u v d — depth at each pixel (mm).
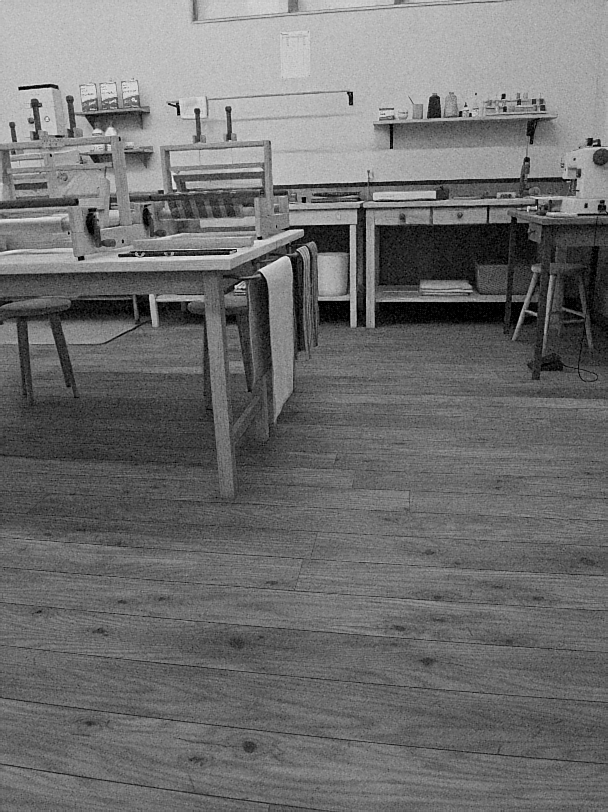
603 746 1004
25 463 2193
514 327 4025
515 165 4292
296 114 4417
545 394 2728
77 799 945
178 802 938
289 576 1500
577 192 2907
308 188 4571
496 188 4361
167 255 1695
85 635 1315
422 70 4193
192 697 1142
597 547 1568
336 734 1053
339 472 2045
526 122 4193
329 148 4456
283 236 2327
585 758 984
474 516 1742
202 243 1927
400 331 4012
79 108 4646
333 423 2474
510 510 1767
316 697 1134
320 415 2567
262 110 4445
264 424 2290
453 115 4115
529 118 4011
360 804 927
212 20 4294
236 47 4334
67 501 1907
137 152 4541
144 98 4548
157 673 1203
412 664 1206
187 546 1643
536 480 1939
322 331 4084
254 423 2295
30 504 1894
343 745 1031
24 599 1439
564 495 1839
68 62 4548
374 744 1031
